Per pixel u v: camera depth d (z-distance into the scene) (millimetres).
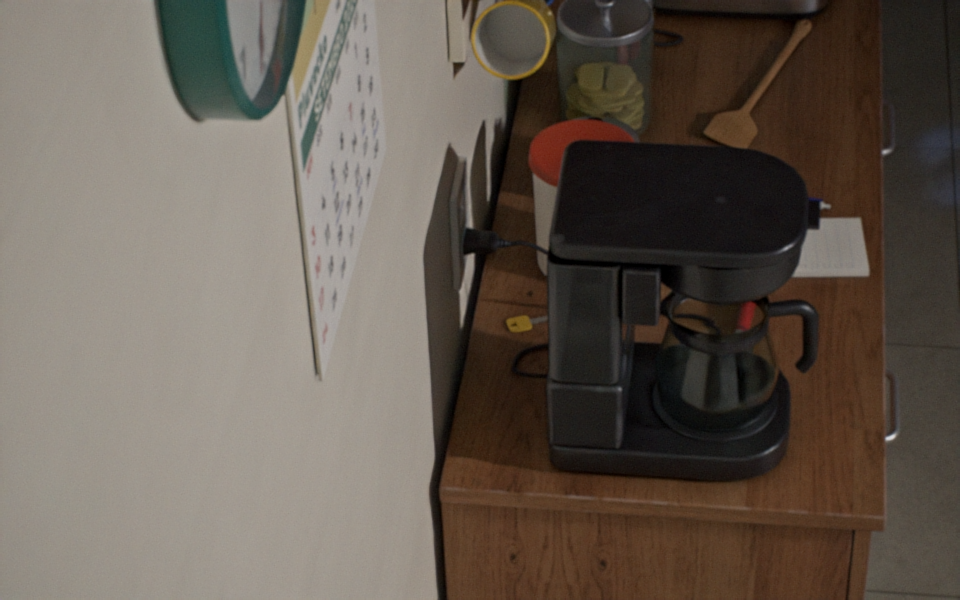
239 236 1424
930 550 3417
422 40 2133
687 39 2977
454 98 2378
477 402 2446
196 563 1362
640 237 2160
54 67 1033
